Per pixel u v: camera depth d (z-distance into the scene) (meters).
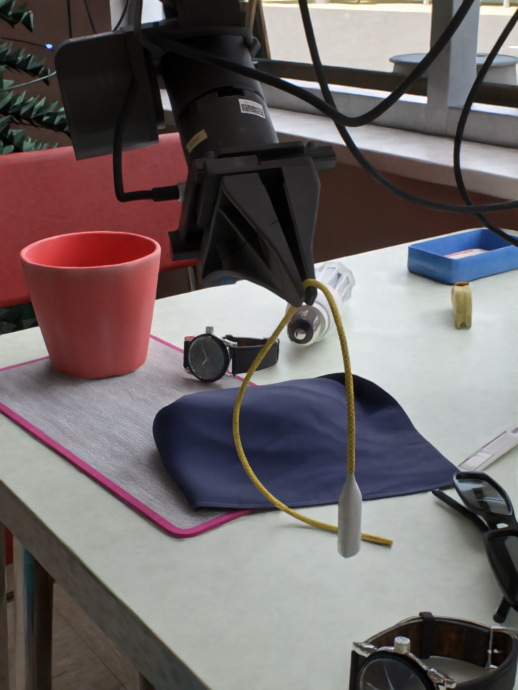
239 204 0.508
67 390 0.746
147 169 1.328
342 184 1.641
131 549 0.546
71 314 0.734
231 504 0.578
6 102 1.631
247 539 0.554
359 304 0.937
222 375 0.747
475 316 0.901
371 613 0.489
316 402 0.665
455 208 0.688
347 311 0.918
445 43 0.526
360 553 0.539
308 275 0.495
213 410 0.638
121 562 0.534
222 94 0.579
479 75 0.702
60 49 0.566
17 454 0.654
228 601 0.500
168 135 1.349
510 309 0.919
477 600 0.498
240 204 0.508
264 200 0.511
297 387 0.685
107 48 0.571
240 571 0.524
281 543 0.550
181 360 0.801
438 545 0.546
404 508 0.584
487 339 0.846
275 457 0.621
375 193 1.580
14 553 0.848
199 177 0.524
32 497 0.601
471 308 0.869
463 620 0.452
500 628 0.442
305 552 0.541
